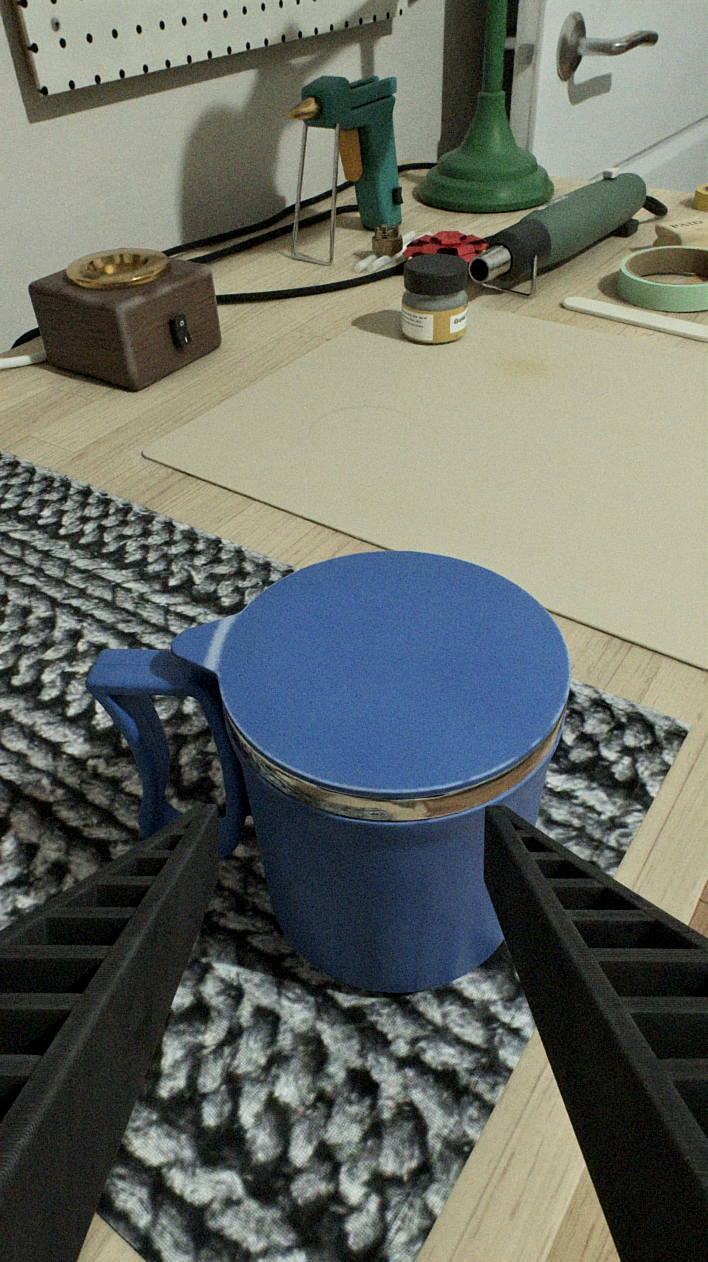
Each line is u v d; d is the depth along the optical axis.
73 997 0.087
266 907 0.271
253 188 0.846
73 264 0.563
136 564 0.413
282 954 0.259
